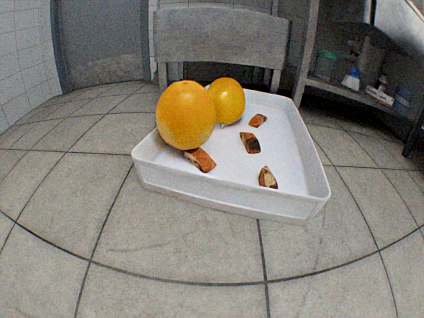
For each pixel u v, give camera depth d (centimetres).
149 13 79.6
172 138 33.7
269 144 48.1
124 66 110.3
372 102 57.5
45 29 66.2
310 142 37.9
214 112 34.9
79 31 82.9
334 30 77.2
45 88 98.6
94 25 82.9
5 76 47.7
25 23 43.5
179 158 41.0
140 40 97.8
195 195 30.9
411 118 64.7
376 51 76.6
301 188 34.7
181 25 51.0
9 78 52.6
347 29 60.4
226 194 28.4
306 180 35.9
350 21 46.5
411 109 63.2
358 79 60.1
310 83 57.6
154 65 105.9
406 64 56.2
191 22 50.3
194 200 31.7
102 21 82.1
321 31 80.5
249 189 25.8
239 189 26.7
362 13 35.9
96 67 107.6
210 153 43.2
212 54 59.2
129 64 109.6
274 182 31.3
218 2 76.3
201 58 60.4
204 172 36.7
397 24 25.0
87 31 84.9
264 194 26.0
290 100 65.4
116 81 118.2
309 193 32.6
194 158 37.7
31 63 71.2
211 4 77.4
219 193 28.7
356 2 35.5
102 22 82.7
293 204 25.7
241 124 57.1
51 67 92.7
